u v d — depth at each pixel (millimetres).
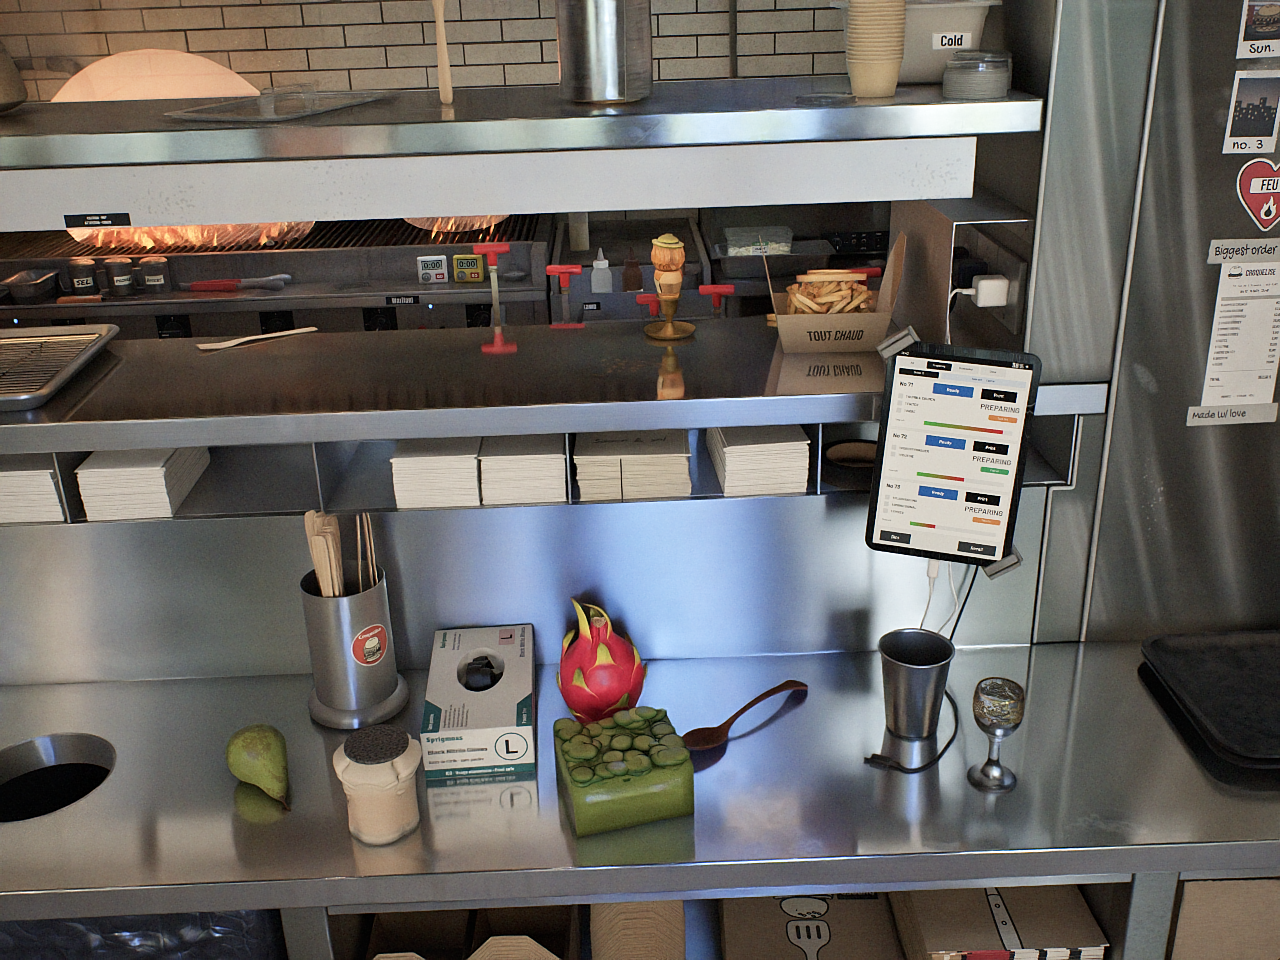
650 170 1289
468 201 1297
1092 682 1434
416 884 1172
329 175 1283
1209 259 1338
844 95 1353
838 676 1462
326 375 1503
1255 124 1284
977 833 1196
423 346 1604
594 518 1435
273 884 1168
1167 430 1415
